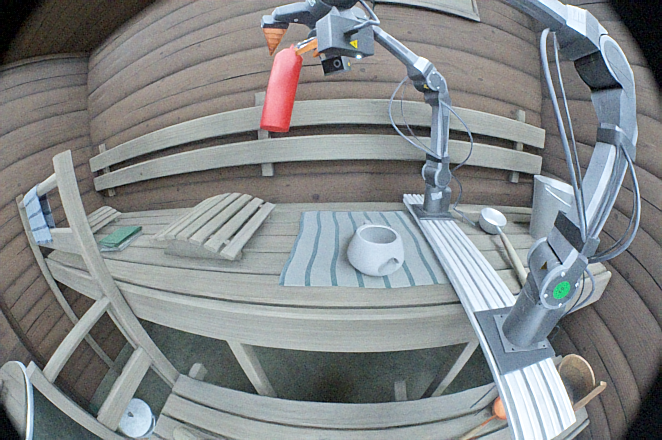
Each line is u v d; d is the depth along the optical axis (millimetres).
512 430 133
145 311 458
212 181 927
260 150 793
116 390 328
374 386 1068
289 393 1053
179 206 992
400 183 863
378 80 695
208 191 944
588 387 206
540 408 127
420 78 487
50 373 138
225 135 827
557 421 93
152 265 546
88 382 636
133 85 700
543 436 91
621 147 63
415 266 492
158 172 856
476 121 659
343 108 703
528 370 186
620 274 246
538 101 588
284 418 515
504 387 192
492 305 316
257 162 814
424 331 383
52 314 529
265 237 656
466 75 623
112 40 541
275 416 520
